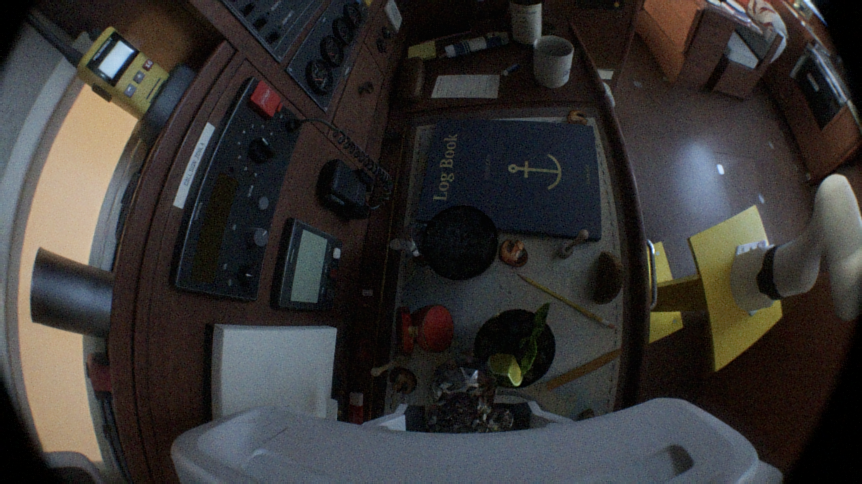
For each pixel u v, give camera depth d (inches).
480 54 21.76
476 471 2.18
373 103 19.50
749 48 21.08
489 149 17.08
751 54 19.98
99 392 2.86
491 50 21.57
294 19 10.18
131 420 2.91
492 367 7.67
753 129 30.33
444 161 17.84
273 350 8.16
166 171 5.71
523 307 13.99
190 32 6.11
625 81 48.85
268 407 3.49
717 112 36.76
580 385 11.32
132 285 4.42
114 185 7.10
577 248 14.03
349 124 16.44
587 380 11.28
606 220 13.89
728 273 12.59
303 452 2.42
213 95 7.00
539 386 12.11
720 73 31.23
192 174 6.74
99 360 3.55
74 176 4.69
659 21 35.60
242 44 7.80
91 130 5.29
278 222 10.95
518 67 19.49
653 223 38.21
